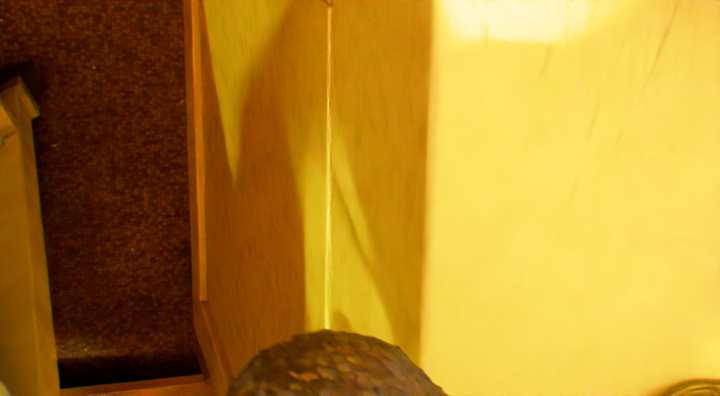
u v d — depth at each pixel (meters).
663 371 0.560
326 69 0.712
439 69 0.488
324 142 0.730
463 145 0.501
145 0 1.369
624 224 0.529
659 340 0.554
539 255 0.526
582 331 0.543
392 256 0.616
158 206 1.454
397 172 0.597
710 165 0.529
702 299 0.551
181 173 1.446
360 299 0.683
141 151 1.427
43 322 0.886
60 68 1.374
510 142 0.505
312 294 0.793
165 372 1.530
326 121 0.721
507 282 0.527
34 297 0.900
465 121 0.497
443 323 0.527
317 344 0.279
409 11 0.559
